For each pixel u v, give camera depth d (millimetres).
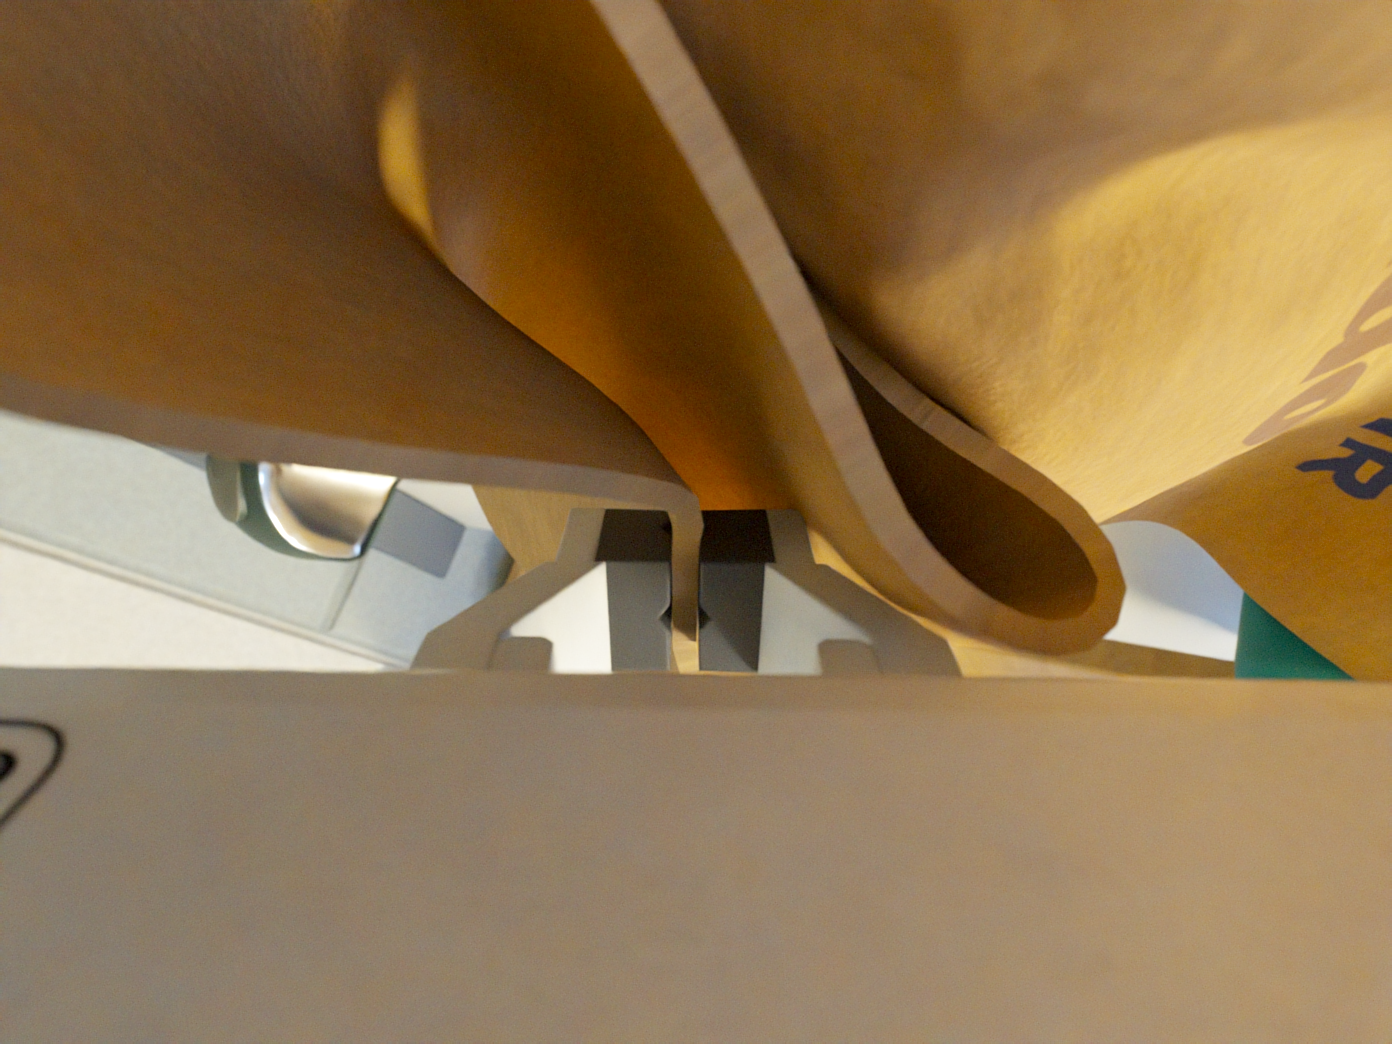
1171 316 84
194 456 384
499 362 84
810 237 77
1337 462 146
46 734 57
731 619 100
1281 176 76
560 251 156
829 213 71
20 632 363
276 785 53
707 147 55
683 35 65
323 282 74
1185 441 113
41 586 368
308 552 315
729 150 55
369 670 65
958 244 71
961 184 63
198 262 62
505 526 203
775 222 80
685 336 114
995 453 93
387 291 82
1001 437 95
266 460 55
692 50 66
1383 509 144
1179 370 91
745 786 53
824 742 56
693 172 56
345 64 101
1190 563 214
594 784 53
